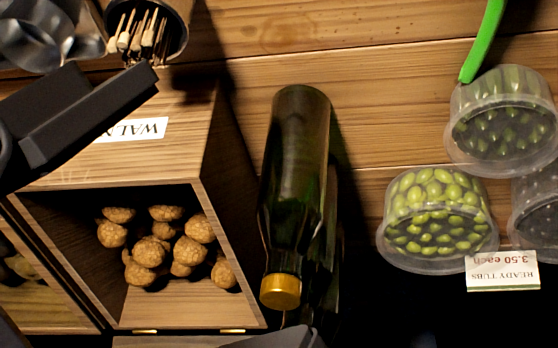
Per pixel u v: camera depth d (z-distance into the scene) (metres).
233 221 0.654
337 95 0.642
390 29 0.578
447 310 2.671
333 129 0.678
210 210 0.600
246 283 0.690
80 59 0.607
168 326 0.779
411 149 0.690
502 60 0.592
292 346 0.158
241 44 0.606
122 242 0.712
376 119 0.662
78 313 0.756
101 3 0.586
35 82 0.129
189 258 0.718
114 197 0.668
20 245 0.658
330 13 0.572
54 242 0.669
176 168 0.575
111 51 0.504
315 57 0.610
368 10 0.566
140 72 0.141
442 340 2.865
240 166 0.687
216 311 0.778
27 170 0.117
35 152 0.115
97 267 0.750
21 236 0.651
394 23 0.573
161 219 0.665
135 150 0.597
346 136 0.684
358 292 2.629
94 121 0.126
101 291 0.756
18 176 0.119
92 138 0.127
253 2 0.570
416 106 0.644
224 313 0.774
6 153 0.112
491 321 2.706
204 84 0.632
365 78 0.623
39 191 0.649
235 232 0.659
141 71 0.141
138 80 0.140
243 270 0.678
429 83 0.620
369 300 2.668
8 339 0.086
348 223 0.796
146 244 0.731
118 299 0.794
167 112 0.619
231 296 0.786
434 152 0.690
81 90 0.138
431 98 0.634
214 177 0.606
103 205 0.670
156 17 0.514
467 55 0.592
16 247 0.661
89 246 0.735
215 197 0.606
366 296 2.647
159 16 0.542
